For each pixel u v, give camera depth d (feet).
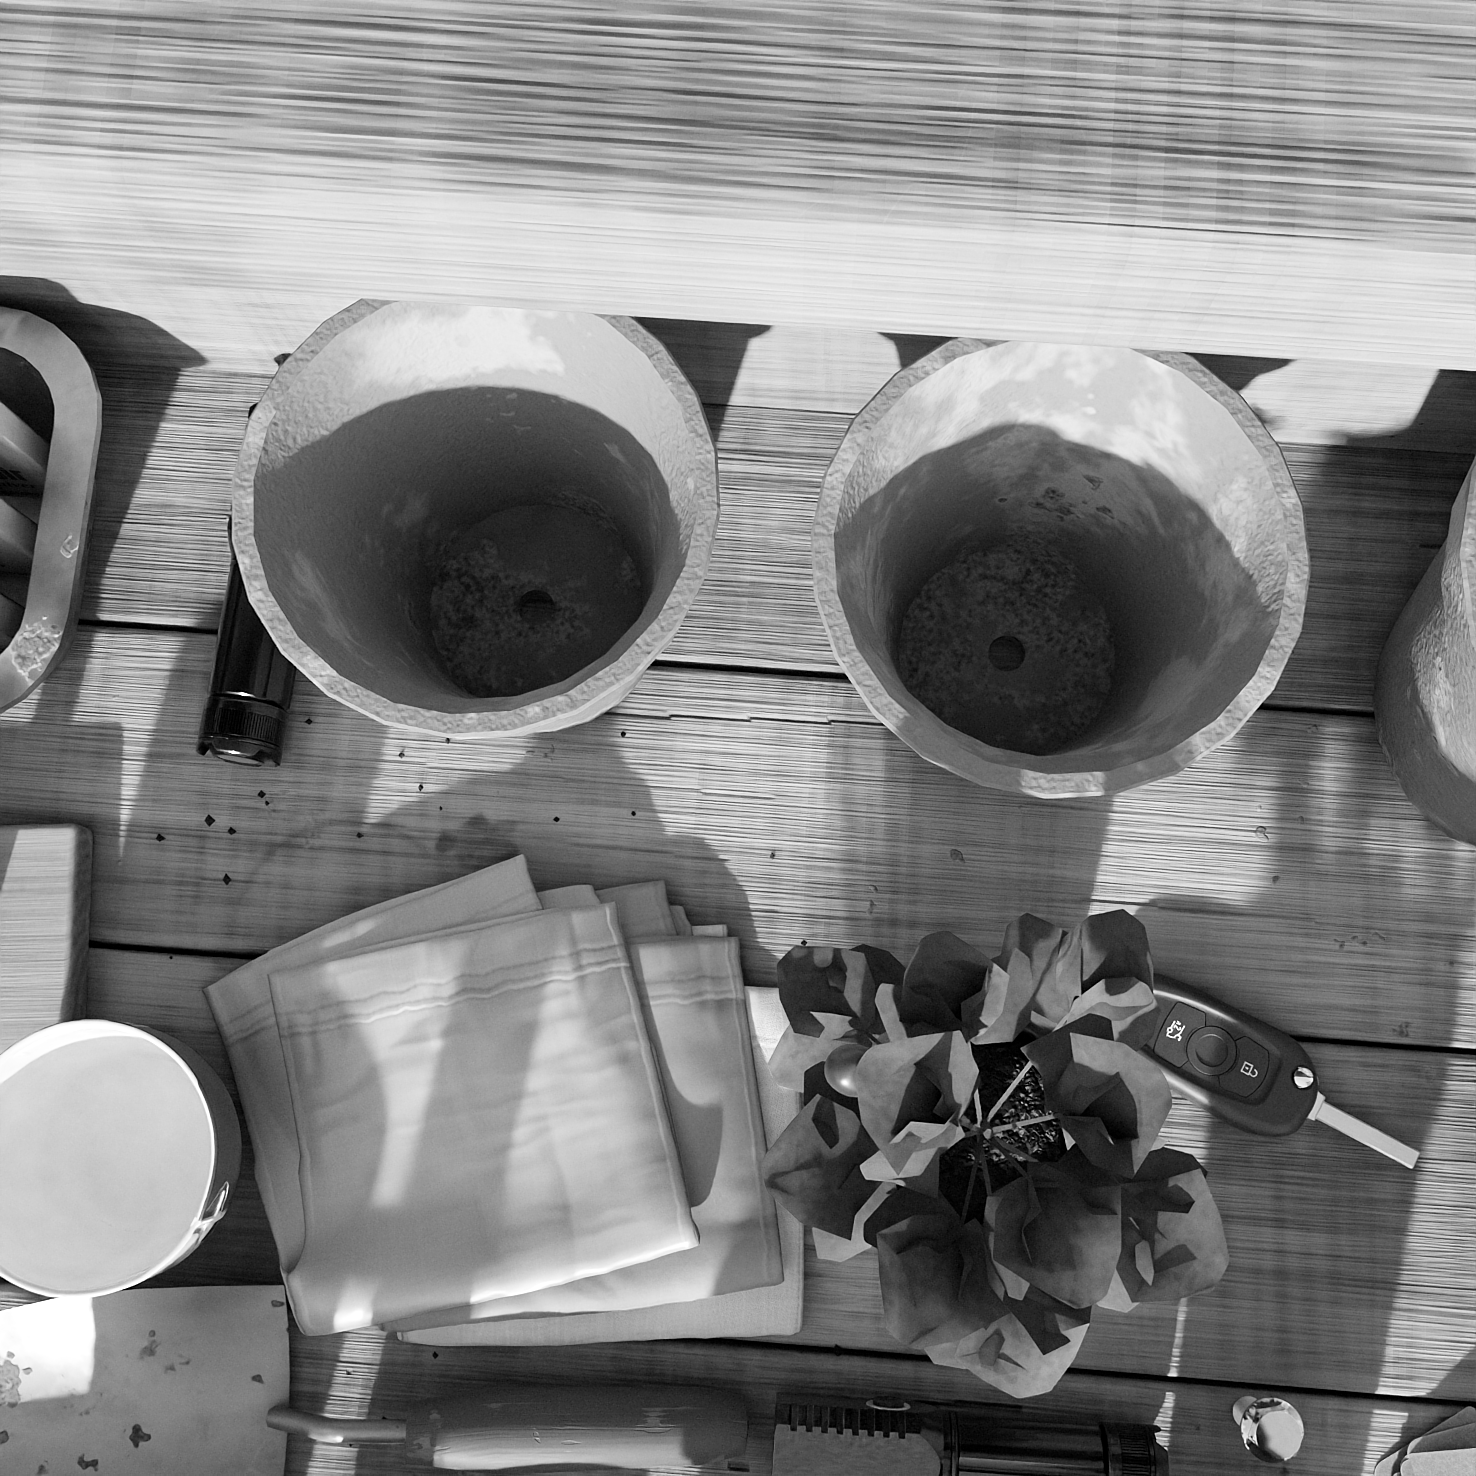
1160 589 1.796
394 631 1.822
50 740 1.966
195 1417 1.816
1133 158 0.457
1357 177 0.455
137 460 2.022
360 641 1.672
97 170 0.465
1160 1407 1.819
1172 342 0.510
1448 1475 1.775
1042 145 0.459
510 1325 1.801
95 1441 1.795
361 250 0.492
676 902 1.920
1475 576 1.426
